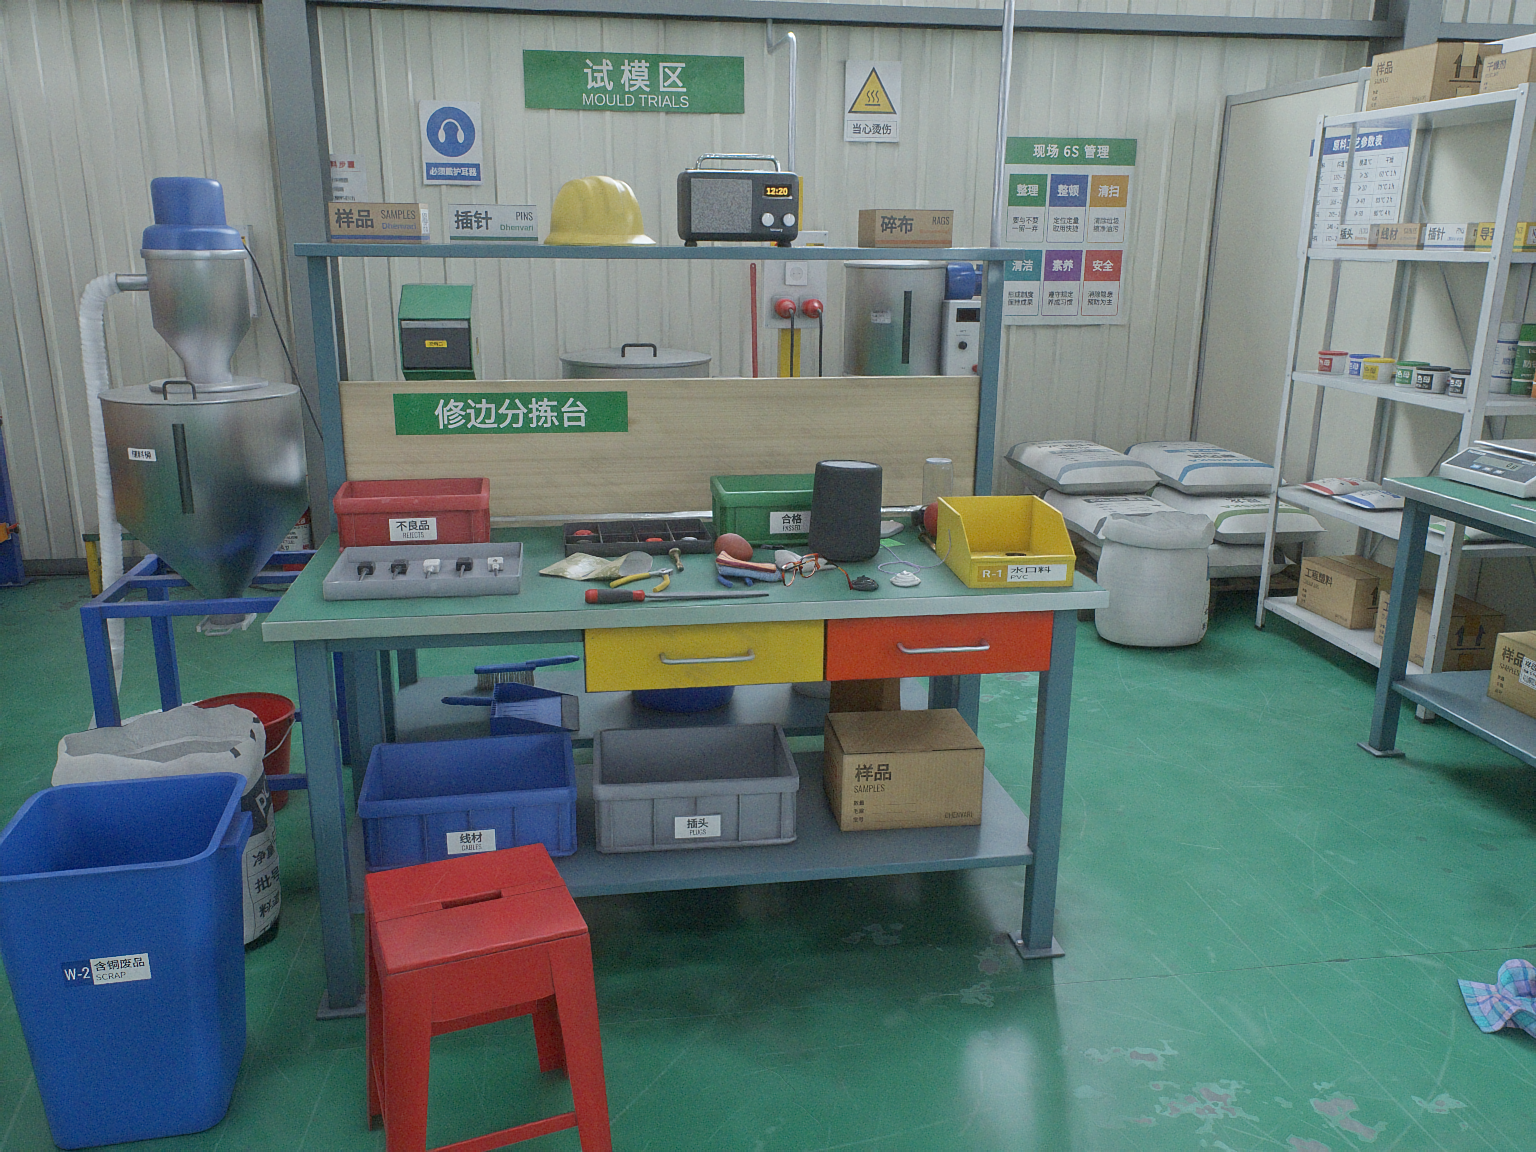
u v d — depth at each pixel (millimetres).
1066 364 5778
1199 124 5579
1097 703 3928
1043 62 5401
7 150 4880
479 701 3158
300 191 4811
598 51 5112
